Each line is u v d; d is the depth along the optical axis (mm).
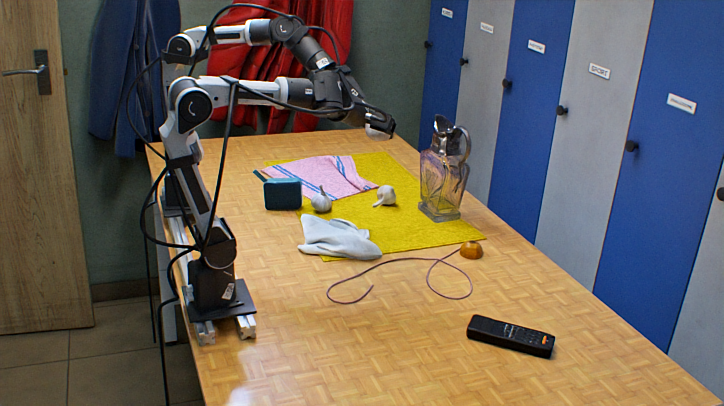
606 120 1739
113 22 2196
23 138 2212
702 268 1476
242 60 2382
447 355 1267
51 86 2169
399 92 2835
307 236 1645
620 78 1674
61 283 2457
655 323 1631
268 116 2679
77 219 2377
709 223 1447
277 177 1991
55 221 2357
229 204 1822
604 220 1783
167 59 1537
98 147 2494
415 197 1925
